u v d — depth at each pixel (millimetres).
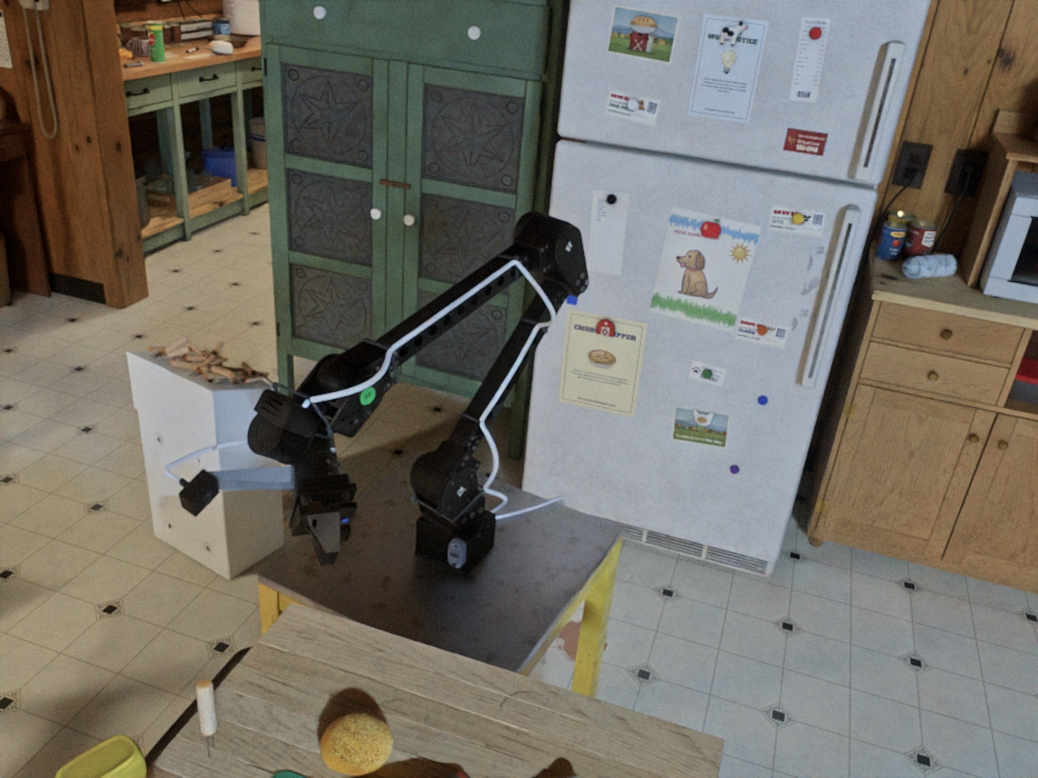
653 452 2459
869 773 2040
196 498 1027
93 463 2863
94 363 3450
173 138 4450
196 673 2136
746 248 2137
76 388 3272
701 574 2621
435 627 1278
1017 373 2414
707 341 2271
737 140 2041
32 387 3252
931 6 2471
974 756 2108
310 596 1313
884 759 2078
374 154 2745
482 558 1419
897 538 2667
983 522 2563
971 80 2515
